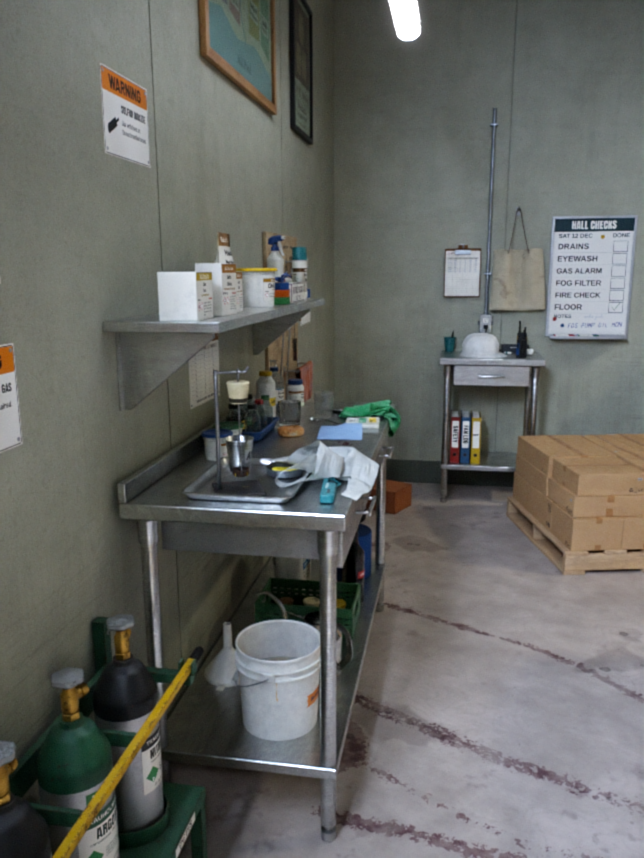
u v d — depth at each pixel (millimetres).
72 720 1341
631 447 3996
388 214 4782
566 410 4851
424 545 3965
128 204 1816
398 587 3442
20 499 1400
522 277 4681
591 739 2324
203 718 2070
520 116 4522
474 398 4939
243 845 1903
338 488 1883
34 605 1460
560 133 4503
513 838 1922
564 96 4456
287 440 2417
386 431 2675
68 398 1563
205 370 2421
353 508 1806
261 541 1818
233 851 1883
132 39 1807
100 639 1697
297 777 2157
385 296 4898
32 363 1424
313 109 4057
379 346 4977
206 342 1751
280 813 2014
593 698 2546
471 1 4434
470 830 1950
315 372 4389
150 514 1761
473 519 4373
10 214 1338
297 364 3770
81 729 1345
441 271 4801
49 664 1524
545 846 1895
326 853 1875
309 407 2995
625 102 4405
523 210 4634
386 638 2967
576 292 4671
